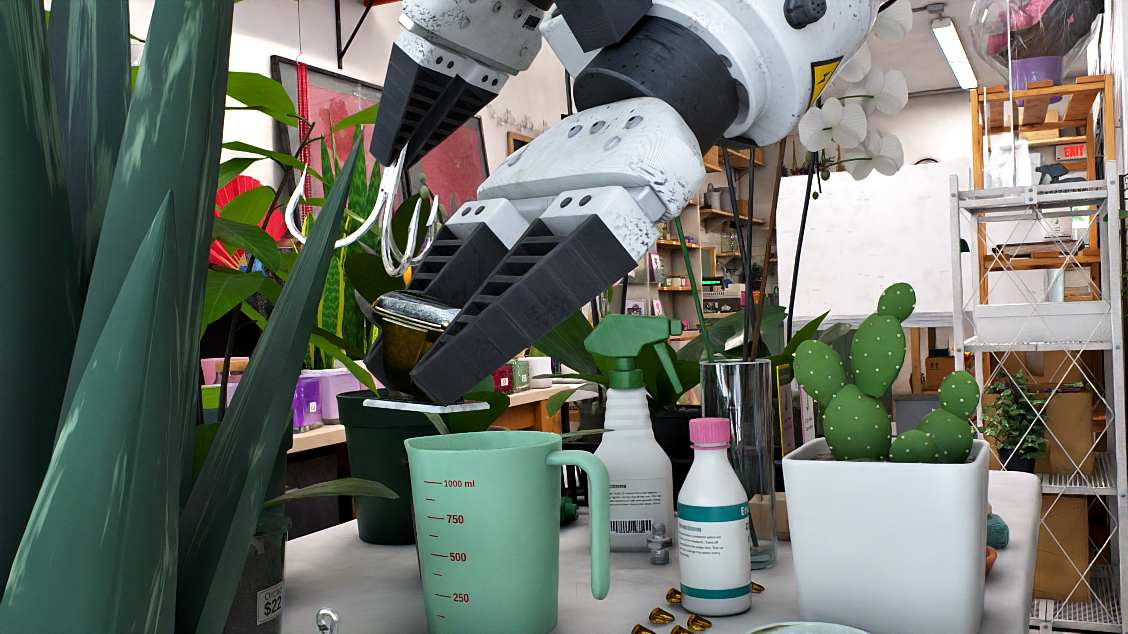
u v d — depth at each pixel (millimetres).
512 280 304
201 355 3196
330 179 2715
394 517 1109
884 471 716
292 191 3525
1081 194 2557
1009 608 804
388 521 1110
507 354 307
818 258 4684
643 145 309
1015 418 2716
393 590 930
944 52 8452
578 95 369
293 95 3621
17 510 209
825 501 735
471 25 539
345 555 1076
